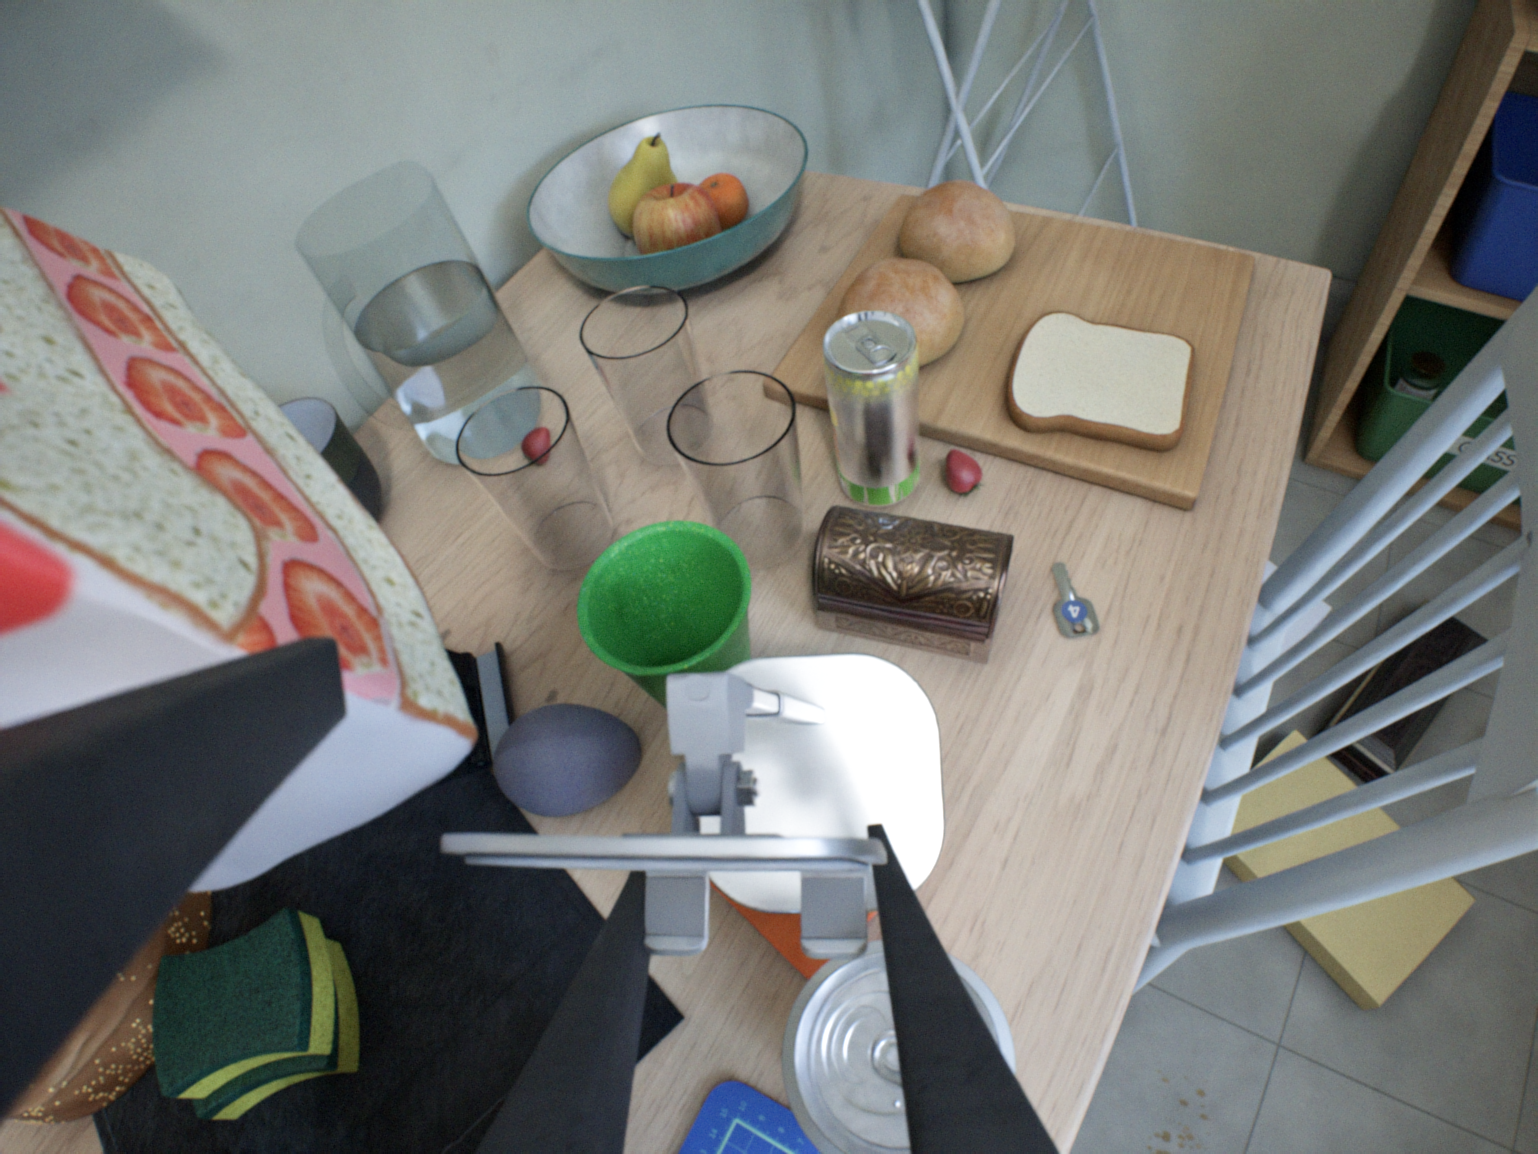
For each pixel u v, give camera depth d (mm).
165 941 386
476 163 685
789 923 344
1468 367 453
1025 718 409
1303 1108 818
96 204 446
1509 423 413
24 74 386
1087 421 474
